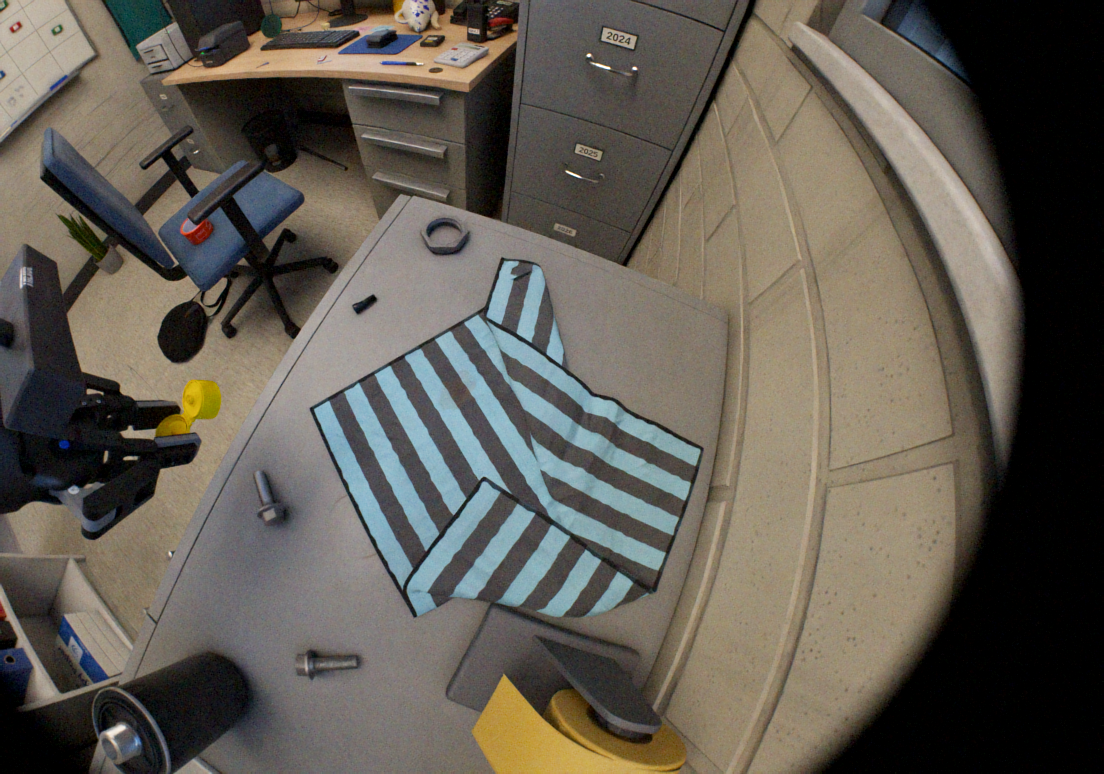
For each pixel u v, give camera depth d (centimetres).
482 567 24.2
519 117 84.9
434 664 21.3
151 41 116.3
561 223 110.9
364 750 17.1
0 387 7.1
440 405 31.7
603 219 100.9
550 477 27.5
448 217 40.7
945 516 5.2
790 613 11.5
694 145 65.5
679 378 31.6
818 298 19.9
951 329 7.4
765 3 31.8
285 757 16.1
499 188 145.8
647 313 35.2
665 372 32.0
